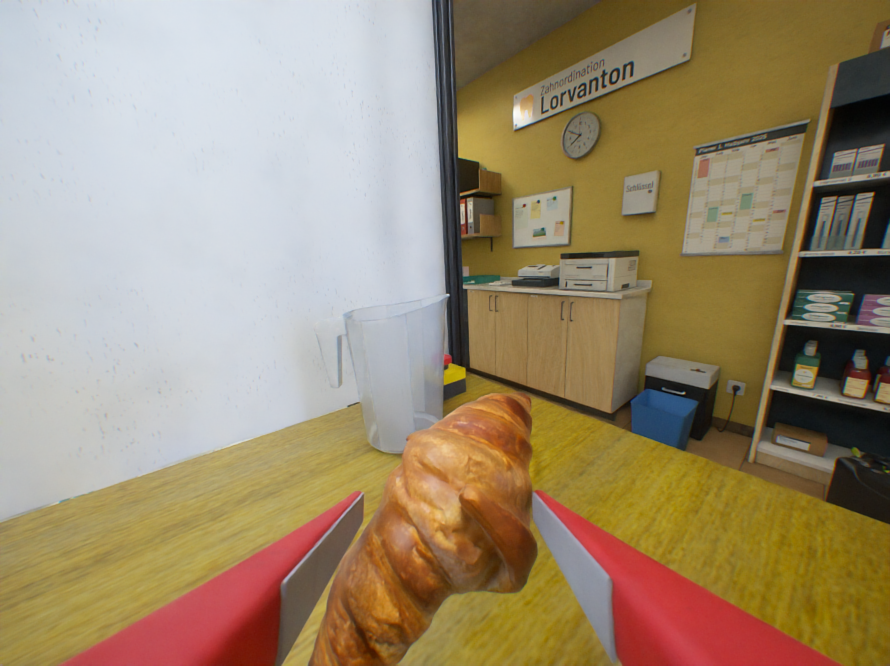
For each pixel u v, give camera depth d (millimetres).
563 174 2586
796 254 1487
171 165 422
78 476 410
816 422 1763
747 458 1800
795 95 1611
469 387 704
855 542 305
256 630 64
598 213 2438
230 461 472
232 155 458
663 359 2181
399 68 599
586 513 352
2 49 328
